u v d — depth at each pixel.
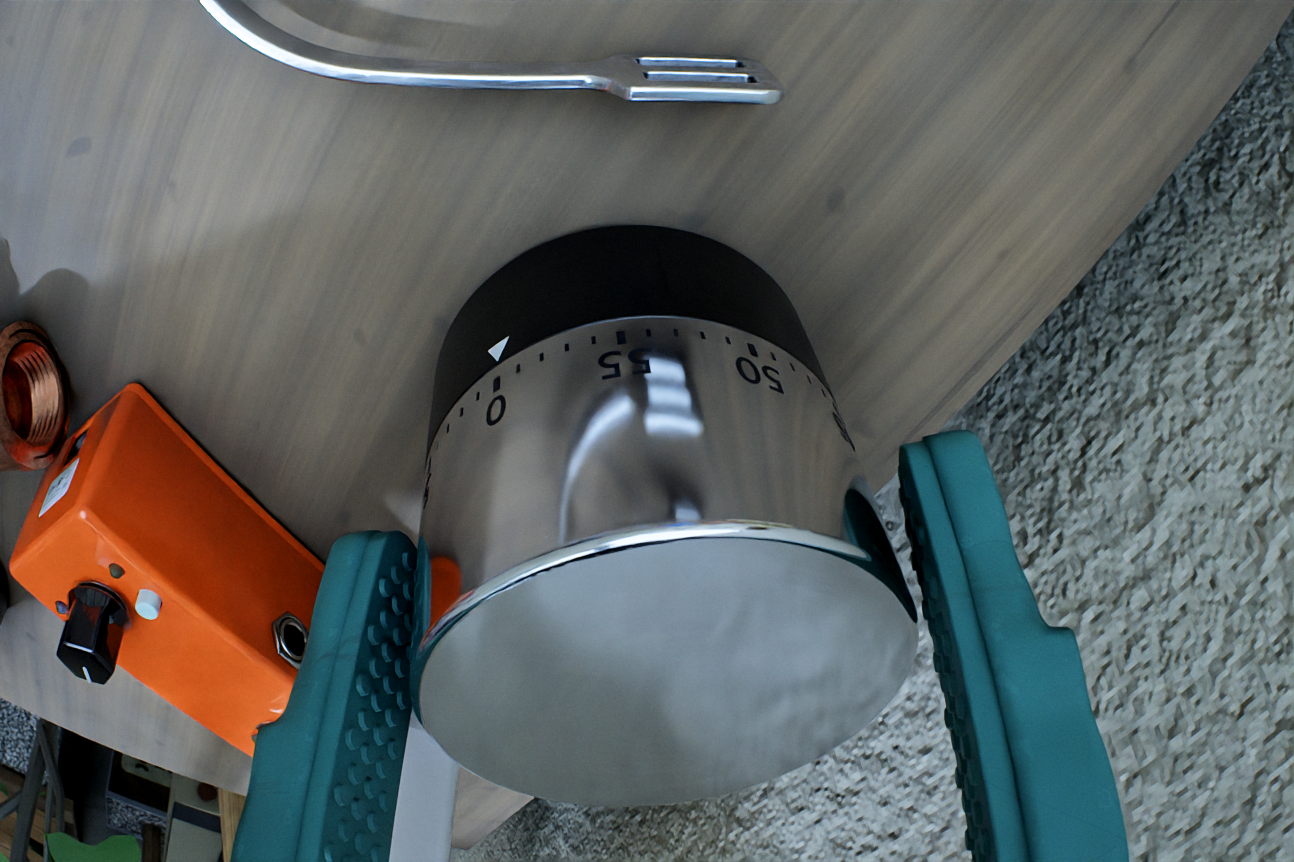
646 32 0.114
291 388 0.150
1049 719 0.077
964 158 0.133
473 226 0.133
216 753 0.244
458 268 0.138
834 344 0.159
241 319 0.138
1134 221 0.169
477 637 0.096
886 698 0.119
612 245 0.130
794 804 0.207
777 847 0.206
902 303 0.154
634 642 0.100
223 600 0.145
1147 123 0.128
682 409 0.102
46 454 0.127
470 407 0.117
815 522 0.094
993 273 0.150
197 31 0.099
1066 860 0.065
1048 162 0.134
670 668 0.105
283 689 0.155
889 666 0.113
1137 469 0.153
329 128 0.117
